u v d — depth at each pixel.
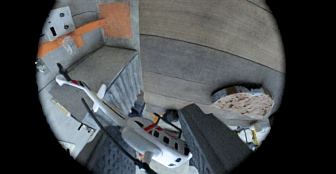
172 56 0.105
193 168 7.502
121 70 0.840
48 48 0.388
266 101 0.094
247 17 0.054
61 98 0.481
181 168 2.529
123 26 0.941
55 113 0.560
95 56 0.965
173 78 0.128
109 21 0.928
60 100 0.466
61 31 0.428
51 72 0.523
